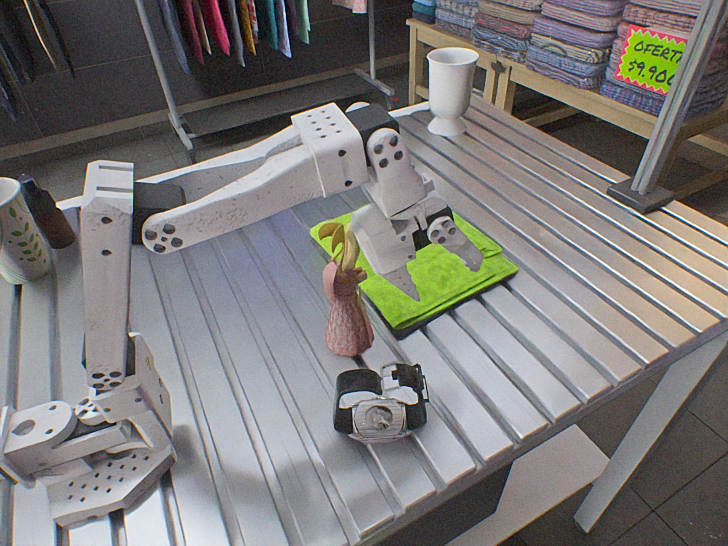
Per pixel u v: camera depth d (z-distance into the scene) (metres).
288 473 0.380
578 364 0.446
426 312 0.492
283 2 2.145
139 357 0.336
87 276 0.254
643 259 0.551
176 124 2.405
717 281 0.519
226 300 0.533
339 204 0.667
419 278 0.512
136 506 0.366
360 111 0.289
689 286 0.515
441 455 0.385
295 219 0.648
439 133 0.810
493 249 0.559
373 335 0.478
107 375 0.302
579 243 0.579
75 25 2.215
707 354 0.624
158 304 0.533
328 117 0.281
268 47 2.695
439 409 0.430
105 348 0.288
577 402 0.416
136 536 0.350
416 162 0.746
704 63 0.521
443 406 0.422
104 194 0.238
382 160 0.278
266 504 0.363
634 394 1.295
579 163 0.722
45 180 2.345
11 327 0.518
